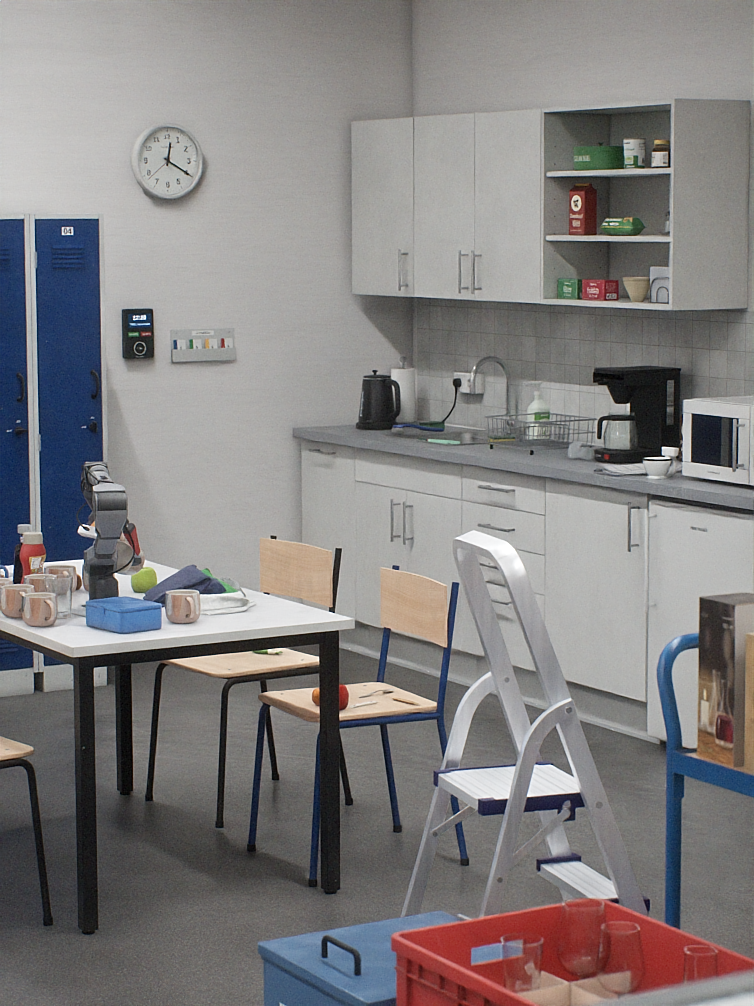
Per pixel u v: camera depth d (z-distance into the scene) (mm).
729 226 8418
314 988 3987
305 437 10038
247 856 6815
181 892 6455
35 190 9499
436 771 4939
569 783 4847
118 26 9607
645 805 7385
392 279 9918
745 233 8457
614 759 8010
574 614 8512
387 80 10253
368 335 10330
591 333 9295
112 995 5604
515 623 8839
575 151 8811
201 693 9146
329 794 6392
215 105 9857
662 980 3777
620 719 8425
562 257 9020
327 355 10238
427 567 9345
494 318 9870
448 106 10084
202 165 9804
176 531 9960
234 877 6600
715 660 4205
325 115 10119
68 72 9520
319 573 7367
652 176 8866
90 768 6031
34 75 9449
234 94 9896
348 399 10312
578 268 9062
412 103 10326
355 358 10309
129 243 9725
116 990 5640
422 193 9676
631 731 8374
